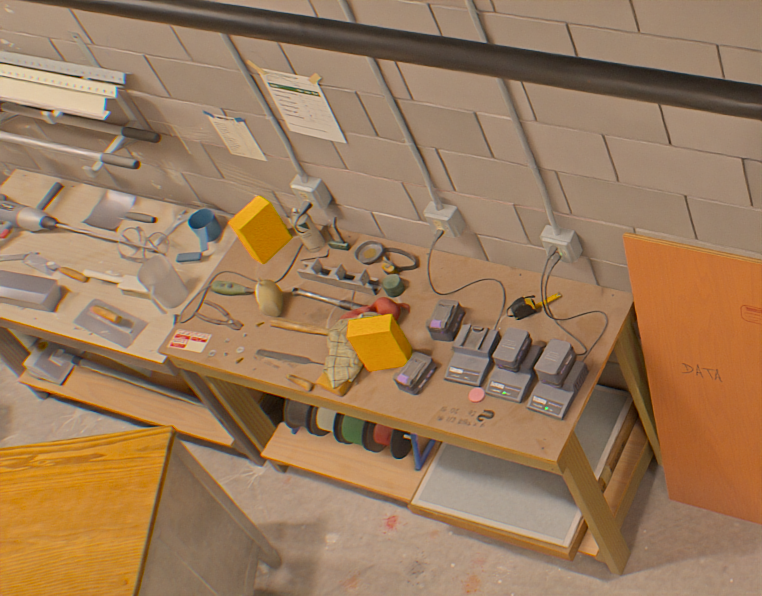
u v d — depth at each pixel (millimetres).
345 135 4209
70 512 4095
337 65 3929
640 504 4808
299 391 4275
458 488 4668
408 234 4550
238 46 4046
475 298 4391
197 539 4323
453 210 4283
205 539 4375
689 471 4642
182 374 4710
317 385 4273
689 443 4542
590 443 4694
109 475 4159
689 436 4518
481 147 3980
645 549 4693
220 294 4591
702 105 1621
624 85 1652
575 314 4280
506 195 4135
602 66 1668
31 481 4194
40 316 4779
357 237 4651
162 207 5028
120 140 4587
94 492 4127
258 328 4465
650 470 4889
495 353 4084
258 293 4408
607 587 4626
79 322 4726
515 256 4398
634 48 3383
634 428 4790
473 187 4170
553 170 3946
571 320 4268
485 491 4642
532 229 4230
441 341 4302
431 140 4050
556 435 4005
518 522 4544
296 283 4564
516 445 4007
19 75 4473
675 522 4740
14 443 5461
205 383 4693
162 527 4113
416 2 3570
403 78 3866
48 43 4456
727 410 4352
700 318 4125
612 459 4661
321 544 4922
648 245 4012
